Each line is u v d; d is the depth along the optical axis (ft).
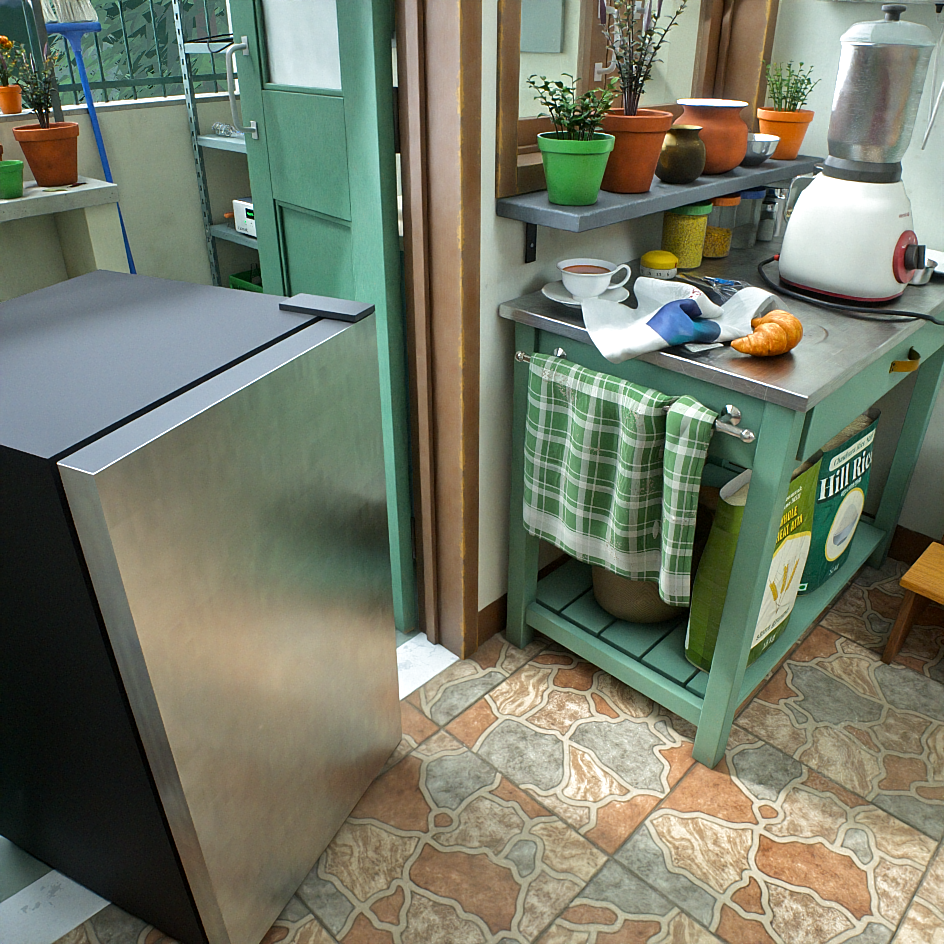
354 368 3.392
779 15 5.621
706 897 3.975
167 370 2.864
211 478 2.695
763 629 4.787
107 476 2.270
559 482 4.511
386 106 3.985
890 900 3.932
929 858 4.135
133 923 3.825
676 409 3.732
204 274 10.470
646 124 4.058
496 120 3.963
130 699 2.747
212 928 3.441
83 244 8.470
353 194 4.358
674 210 4.883
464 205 3.981
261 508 2.994
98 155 8.953
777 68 5.777
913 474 6.167
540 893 4.003
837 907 3.909
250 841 3.414
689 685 4.776
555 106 3.843
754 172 5.027
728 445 3.839
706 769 4.685
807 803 4.464
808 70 5.630
